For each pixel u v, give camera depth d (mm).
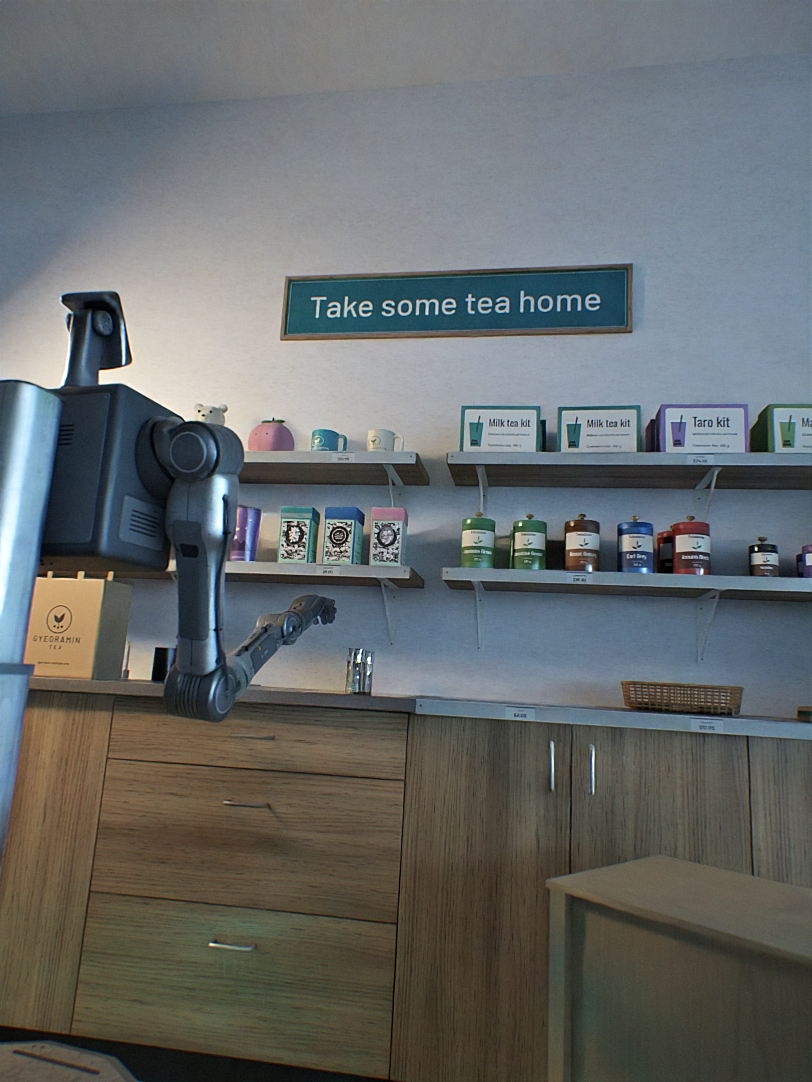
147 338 2566
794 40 2343
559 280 2359
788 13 2254
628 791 1649
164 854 1785
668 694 2003
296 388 2441
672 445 1986
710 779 1628
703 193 2347
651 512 2182
